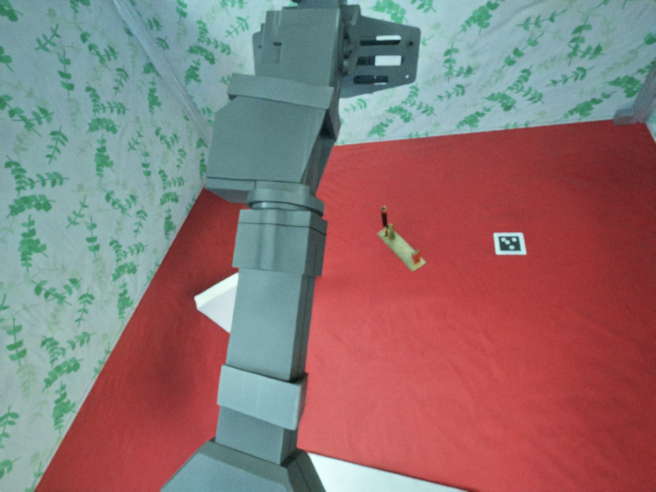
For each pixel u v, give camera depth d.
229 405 0.177
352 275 0.765
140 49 0.895
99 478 0.650
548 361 0.559
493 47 0.751
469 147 0.902
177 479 0.180
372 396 0.602
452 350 0.611
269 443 0.168
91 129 0.773
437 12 0.718
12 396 0.636
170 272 0.935
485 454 0.510
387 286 0.724
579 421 0.503
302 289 0.177
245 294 0.185
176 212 1.024
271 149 0.180
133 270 0.883
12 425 0.637
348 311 0.714
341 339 0.682
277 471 0.162
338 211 0.896
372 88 0.299
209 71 0.946
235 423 0.176
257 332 0.179
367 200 0.890
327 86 0.178
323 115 0.177
